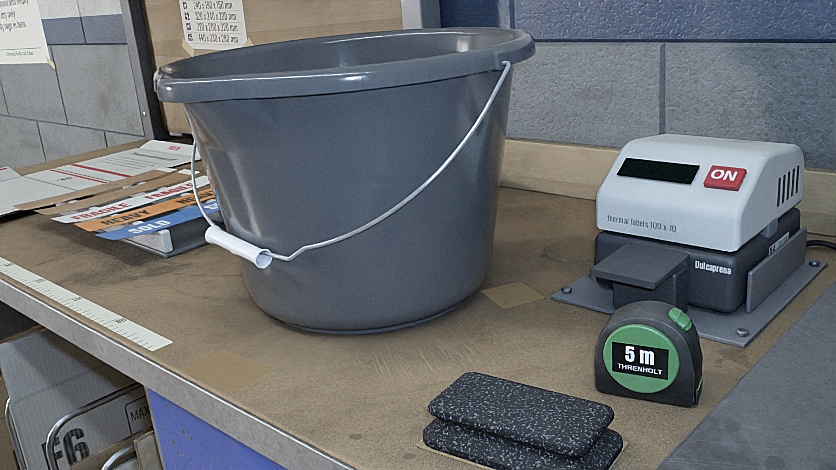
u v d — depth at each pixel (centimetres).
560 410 50.3
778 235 71.3
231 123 61.3
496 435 50.2
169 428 72.8
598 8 97.5
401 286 67.5
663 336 53.7
